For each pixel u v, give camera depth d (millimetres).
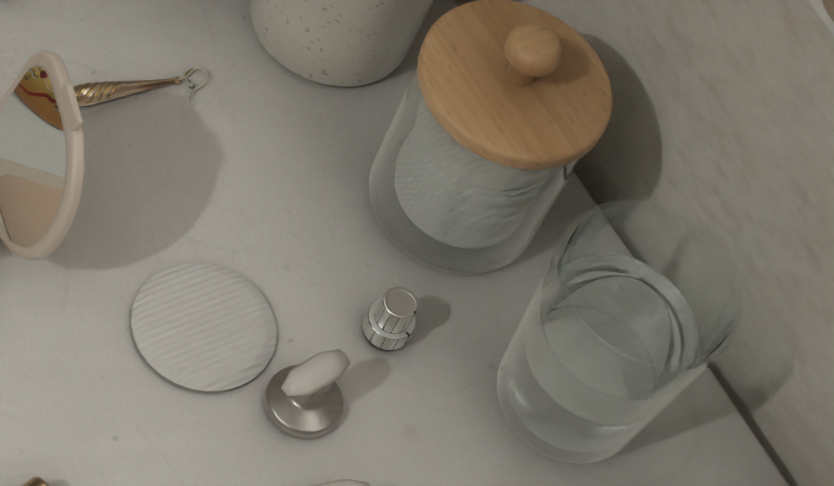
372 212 794
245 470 713
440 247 795
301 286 765
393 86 834
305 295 763
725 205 778
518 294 793
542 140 722
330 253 777
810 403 773
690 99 775
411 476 732
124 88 785
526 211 790
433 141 753
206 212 771
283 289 762
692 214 799
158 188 771
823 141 716
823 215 730
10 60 784
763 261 769
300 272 768
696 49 761
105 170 768
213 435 718
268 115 806
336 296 767
